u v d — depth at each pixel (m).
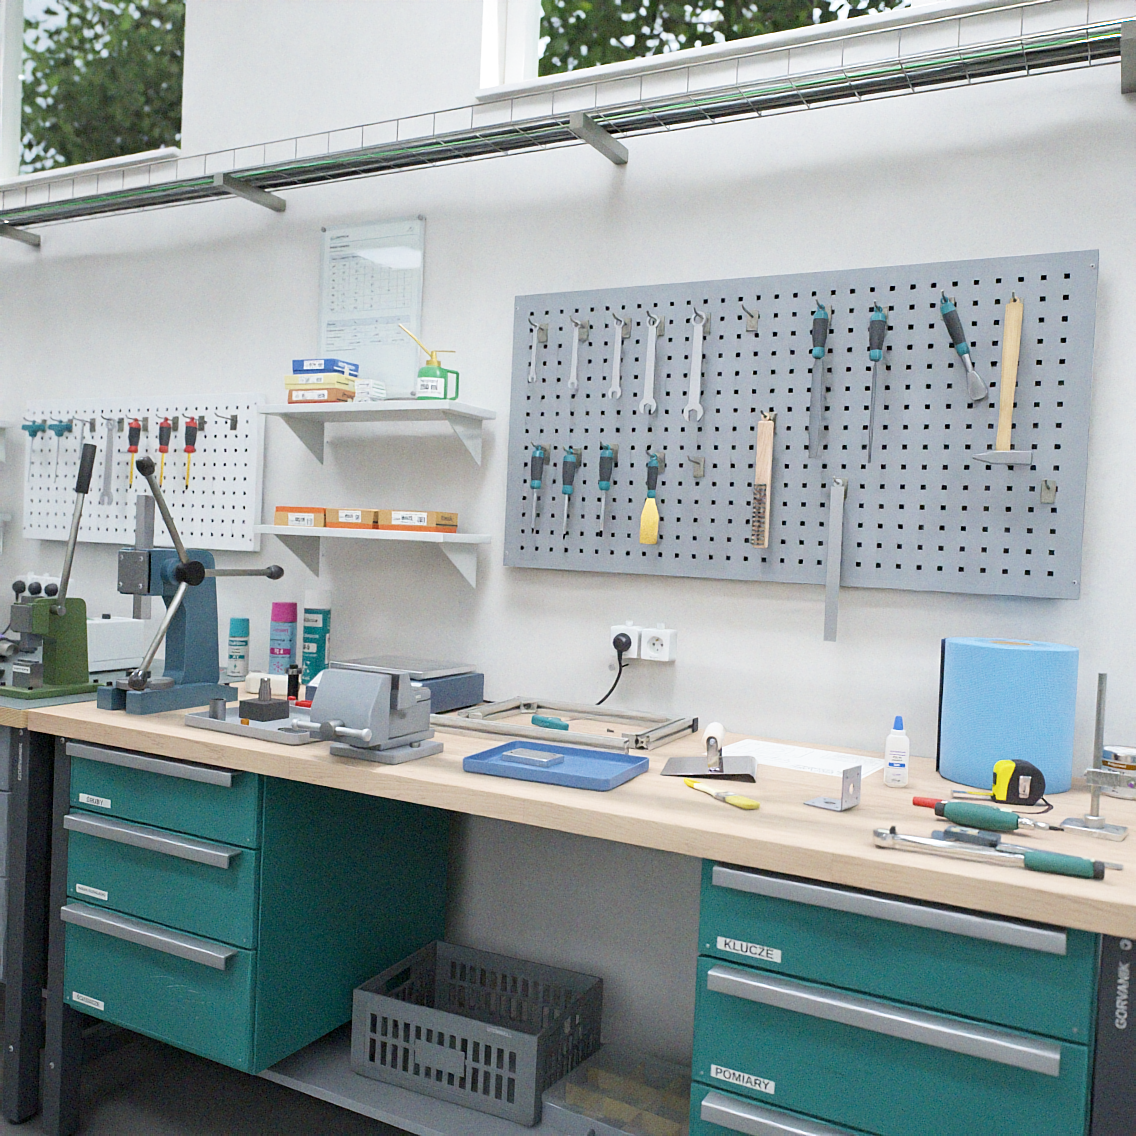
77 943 2.094
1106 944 1.251
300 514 2.559
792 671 2.170
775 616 2.187
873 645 2.094
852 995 1.385
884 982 1.365
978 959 1.312
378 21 2.662
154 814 1.992
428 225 2.592
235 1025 1.896
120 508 3.038
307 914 2.003
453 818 2.560
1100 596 1.906
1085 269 1.874
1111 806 1.687
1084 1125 1.265
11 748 2.199
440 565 2.577
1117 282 1.893
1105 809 1.664
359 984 2.154
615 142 2.282
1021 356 1.924
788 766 1.885
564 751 1.867
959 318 1.973
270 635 2.636
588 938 2.390
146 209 3.054
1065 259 1.889
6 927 2.210
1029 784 1.658
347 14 2.709
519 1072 1.919
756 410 2.156
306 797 1.984
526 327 2.409
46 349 3.260
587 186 2.388
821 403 2.094
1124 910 1.206
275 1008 1.939
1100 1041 1.254
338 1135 2.216
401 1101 1.986
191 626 2.251
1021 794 1.661
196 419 2.867
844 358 2.073
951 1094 1.327
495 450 2.503
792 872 1.386
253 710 2.082
